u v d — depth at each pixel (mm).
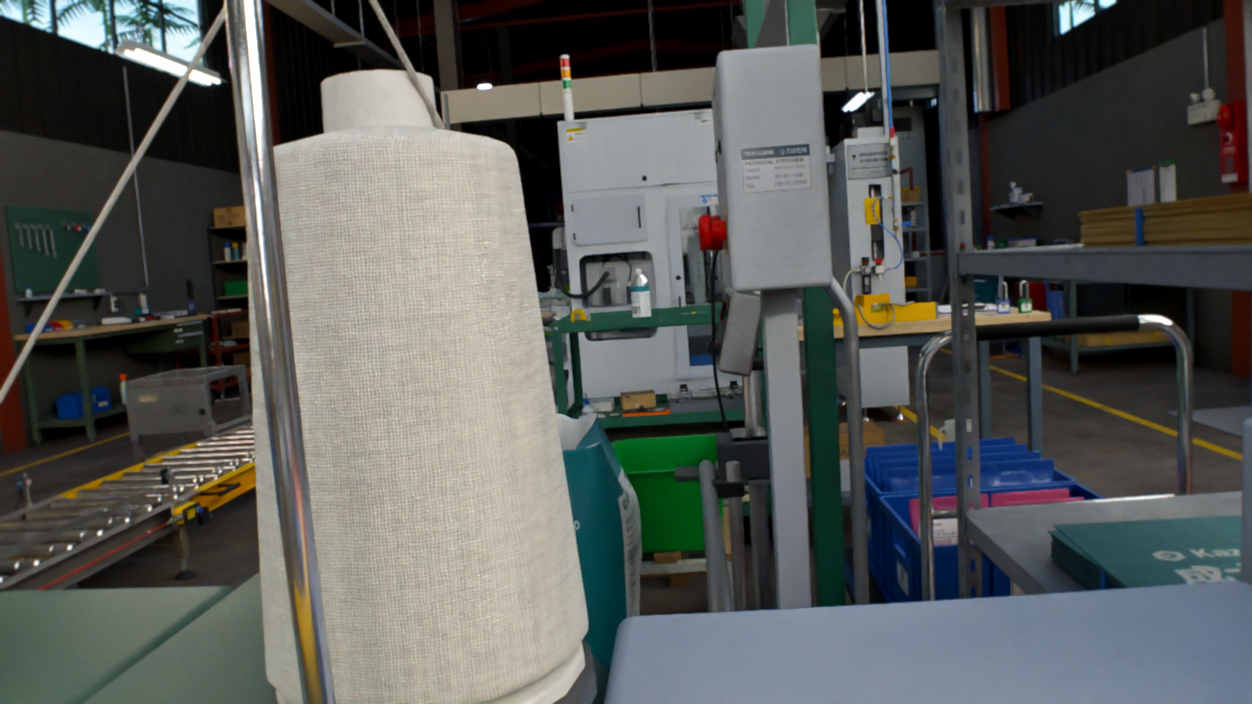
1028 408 2922
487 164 155
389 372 145
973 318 1458
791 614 270
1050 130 8519
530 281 166
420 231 146
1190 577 1000
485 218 154
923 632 250
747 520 3453
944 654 235
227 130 9838
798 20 1545
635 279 3086
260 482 157
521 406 158
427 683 146
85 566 2595
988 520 1423
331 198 144
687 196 4967
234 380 9067
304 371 146
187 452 4179
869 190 5133
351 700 147
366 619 145
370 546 145
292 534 119
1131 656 223
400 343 145
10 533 2840
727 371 1708
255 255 116
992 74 9650
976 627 250
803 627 260
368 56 11077
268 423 118
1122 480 3568
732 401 3231
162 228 8436
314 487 146
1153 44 6526
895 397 5104
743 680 230
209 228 9250
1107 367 6521
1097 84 7462
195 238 9025
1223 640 226
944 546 1701
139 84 8228
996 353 7396
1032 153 9011
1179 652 223
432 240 147
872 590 2172
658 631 265
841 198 5200
